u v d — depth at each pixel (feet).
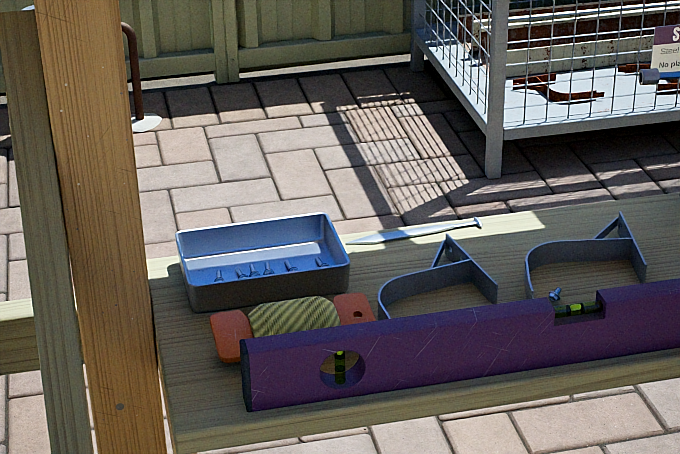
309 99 10.545
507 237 4.466
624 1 10.674
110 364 4.133
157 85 10.931
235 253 4.380
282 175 9.372
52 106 3.666
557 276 4.240
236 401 3.688
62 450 3.704
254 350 3.553
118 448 4.302
